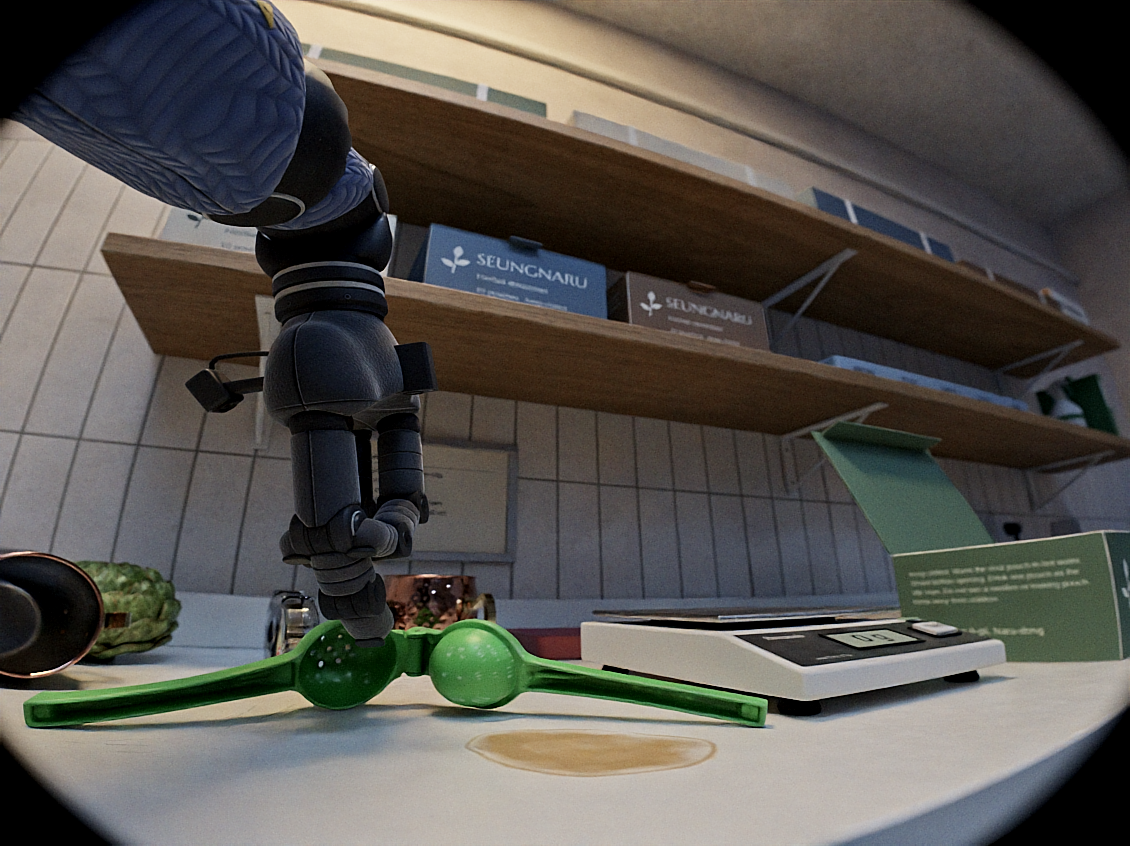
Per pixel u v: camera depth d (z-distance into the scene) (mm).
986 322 1210
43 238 681
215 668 438
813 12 1326
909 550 554
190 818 135
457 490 777
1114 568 365
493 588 756
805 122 1583
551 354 699
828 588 975
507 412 858
